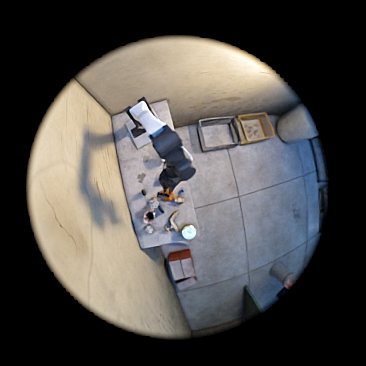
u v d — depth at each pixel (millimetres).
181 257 1392
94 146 637
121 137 928
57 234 300
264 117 1395
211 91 915
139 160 930
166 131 390
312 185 1544
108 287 440
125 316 438
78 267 336
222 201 1556
